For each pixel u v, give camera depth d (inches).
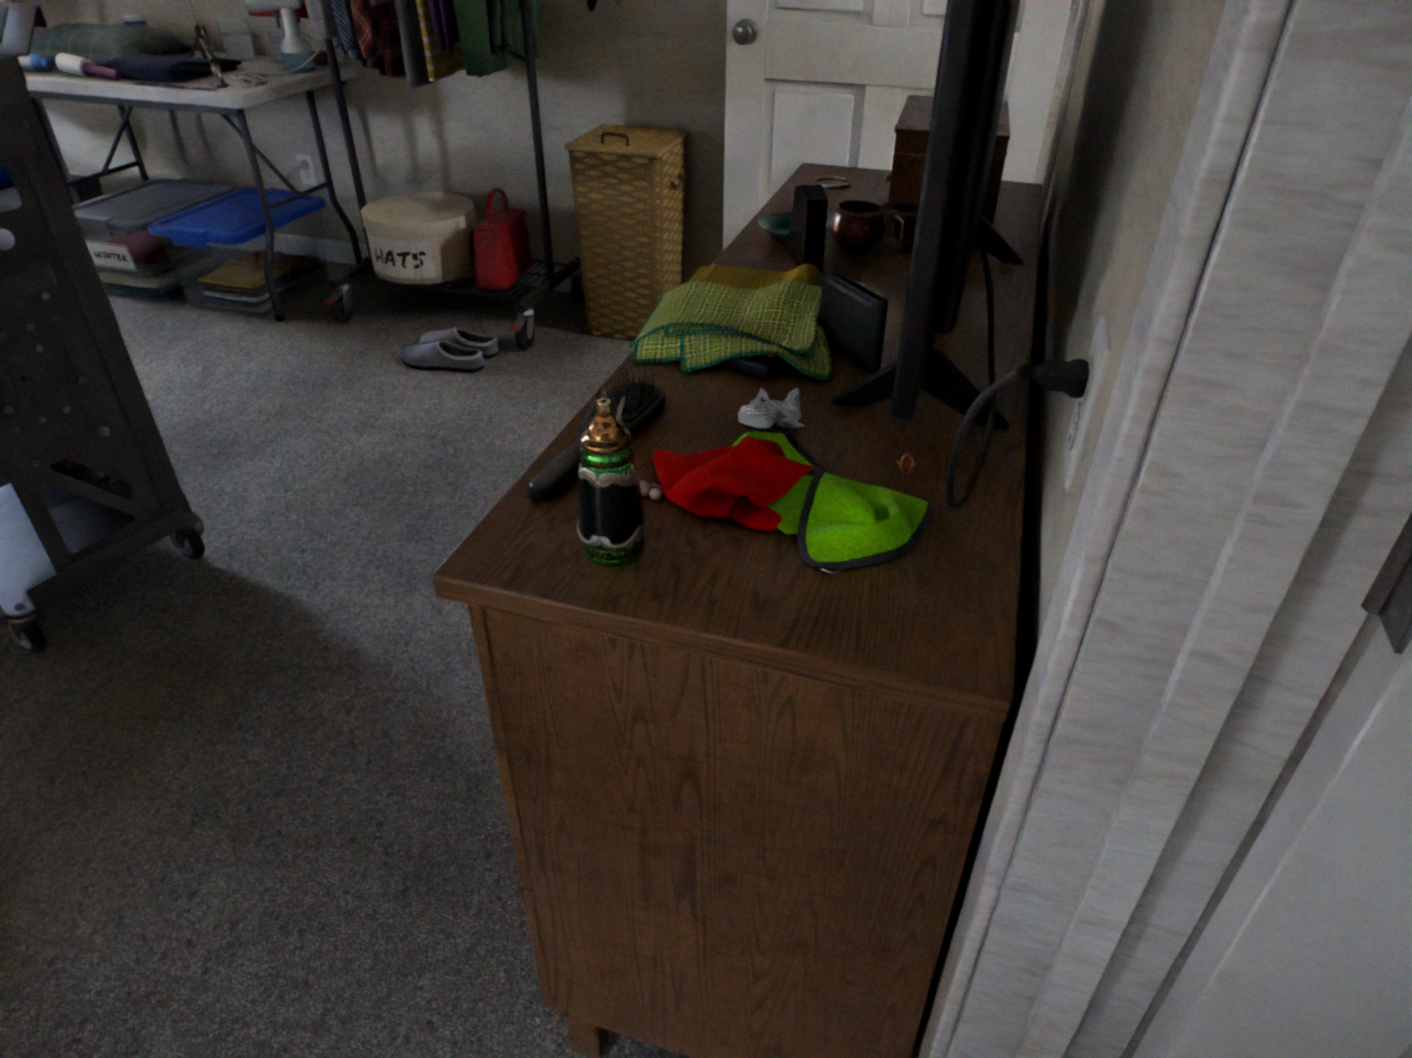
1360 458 16.12
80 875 56.87
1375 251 13.95
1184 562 18.21
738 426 37.93
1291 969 21.51
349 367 114.89
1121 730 21.00
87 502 81.25
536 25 111.54
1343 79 13.25
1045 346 45.85
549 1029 49.69
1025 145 102.88
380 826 60.06
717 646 27.69
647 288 116.95
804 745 29.87
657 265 115.06
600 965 42.01
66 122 146.19
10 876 56.75
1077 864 23.86
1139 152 25.72
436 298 133.63
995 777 32.33
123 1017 49.92
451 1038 49.25
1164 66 24.09
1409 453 15.84
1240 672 18.73
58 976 51.71
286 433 101.37
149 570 81.45
